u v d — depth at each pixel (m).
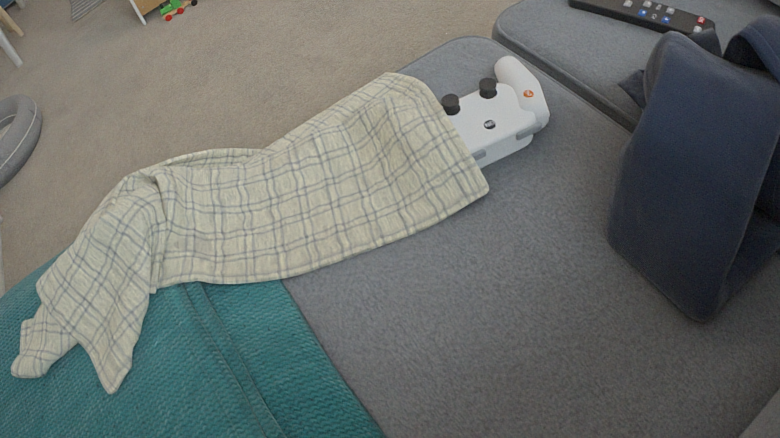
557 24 0.609
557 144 0.505
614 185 0.405
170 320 0.439
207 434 0.370
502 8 1.363
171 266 0.468
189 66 1.543
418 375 0.404
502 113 0.499
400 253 0.471
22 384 0.447
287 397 0.393
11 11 2.588
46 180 1.415
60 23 2.132
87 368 0.441
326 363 0.415
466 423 0.374
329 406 0.391
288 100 1.326
